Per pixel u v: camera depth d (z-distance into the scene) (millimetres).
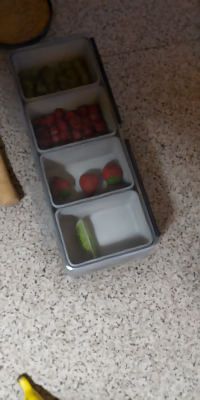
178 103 779
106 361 659
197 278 699
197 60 805
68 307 676
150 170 743
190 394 653
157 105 776
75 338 665
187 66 800
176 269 701
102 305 680
